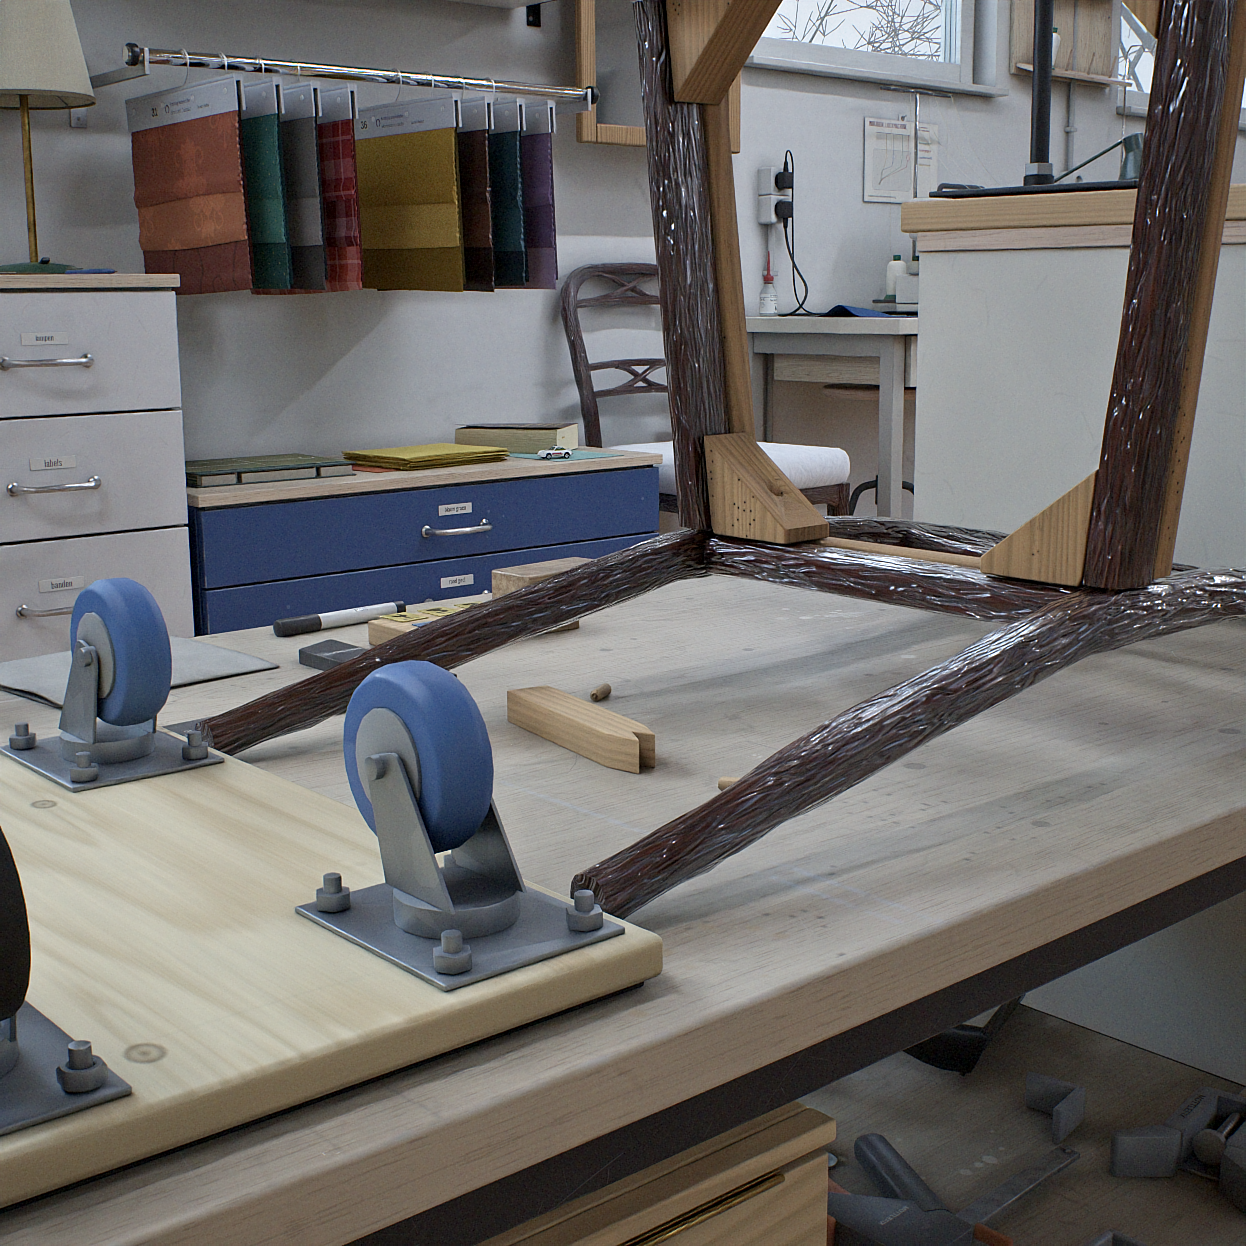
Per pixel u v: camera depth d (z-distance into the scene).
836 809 0.839
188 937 0.619
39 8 2.623
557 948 0.600
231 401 3.183
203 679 1.127
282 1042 0.530
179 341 3.095
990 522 1.656
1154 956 1.577
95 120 2.927
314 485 2.802
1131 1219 1.188
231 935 0.621
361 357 3.359
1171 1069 1.421
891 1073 1.422
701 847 0.699
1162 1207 1.203
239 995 0.567
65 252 2.927
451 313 3.487
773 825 0.730
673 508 3.438
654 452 3.525
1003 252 1.600
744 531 1.107
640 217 3.789
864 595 1.027
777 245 4.089
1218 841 0.828
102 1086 0.494
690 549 1.123
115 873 0.689
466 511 3.020
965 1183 1.241
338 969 0.589
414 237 3.015
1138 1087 1.389
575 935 0.612
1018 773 0.900
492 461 3.163
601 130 3.492
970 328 1.642
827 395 3.956
